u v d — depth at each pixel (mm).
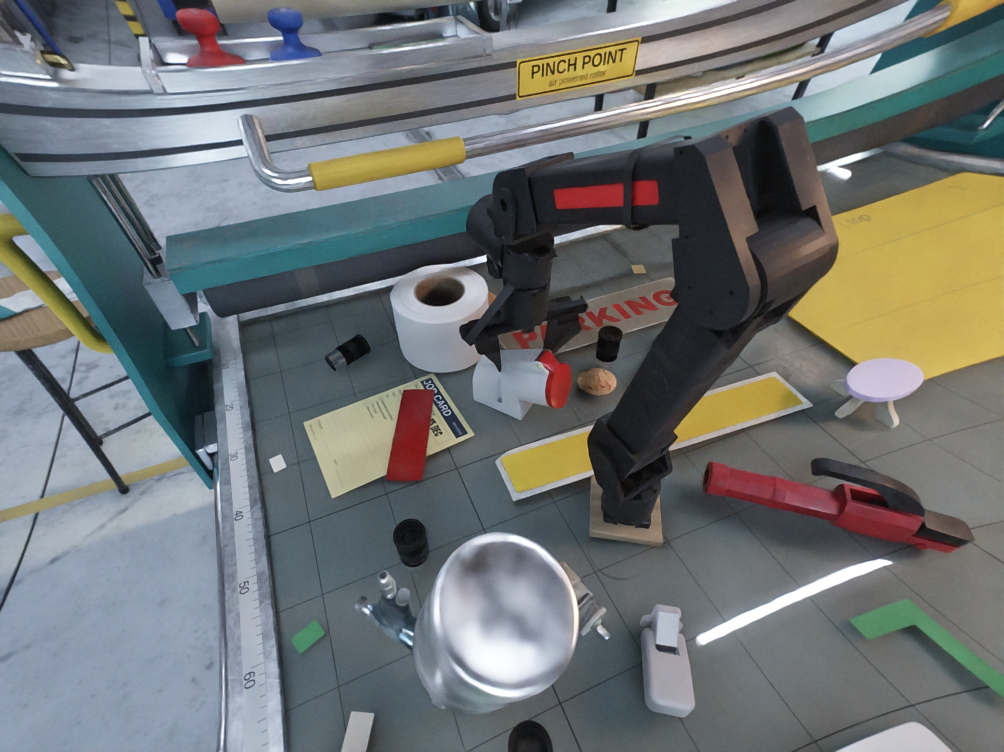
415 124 743
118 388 2115
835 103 1032
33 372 1471
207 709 1330
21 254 666
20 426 1993
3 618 1528
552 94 790
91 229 734
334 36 701
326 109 689
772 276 324
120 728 1327
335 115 697
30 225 609
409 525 577
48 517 1725
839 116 1011
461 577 332
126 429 1964
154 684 1377
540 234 584
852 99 1035
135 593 1537
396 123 732
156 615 1490
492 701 315
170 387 816
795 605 582
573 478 676
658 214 375
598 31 761
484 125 3942
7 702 1399
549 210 480
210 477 868
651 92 3392
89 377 2163
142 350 753
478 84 740
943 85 1066
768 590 593
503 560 345
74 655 1443
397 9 740
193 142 660
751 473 639
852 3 903
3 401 2082
